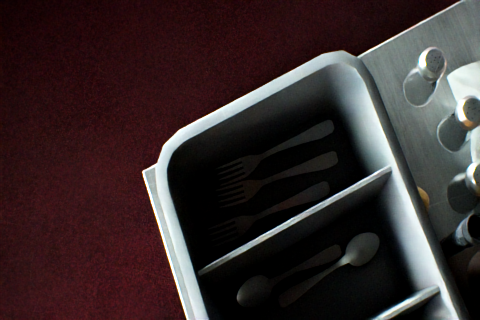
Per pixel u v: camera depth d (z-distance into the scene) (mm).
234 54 1915
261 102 831
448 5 1944
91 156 1852
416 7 1944
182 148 821
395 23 1934
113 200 1826
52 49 1916
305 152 915
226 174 908
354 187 815
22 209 1821
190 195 900
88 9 1942
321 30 1930
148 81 1897
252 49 1918
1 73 1901
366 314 870
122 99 1886
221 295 874
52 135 1864
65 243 1802
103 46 1919
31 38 1923
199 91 1891
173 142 817
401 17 1937
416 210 800
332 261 884
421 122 928
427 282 817
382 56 948
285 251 886
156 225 1812
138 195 1829
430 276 805
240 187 904
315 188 902
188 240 808
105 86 1894
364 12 1941
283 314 870
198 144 836
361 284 878
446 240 831
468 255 890
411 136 923
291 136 919
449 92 936
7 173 1842
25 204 1824
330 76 855
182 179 862
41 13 1938
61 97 1887
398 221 846
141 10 1942
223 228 889
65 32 1927
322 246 888
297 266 869
